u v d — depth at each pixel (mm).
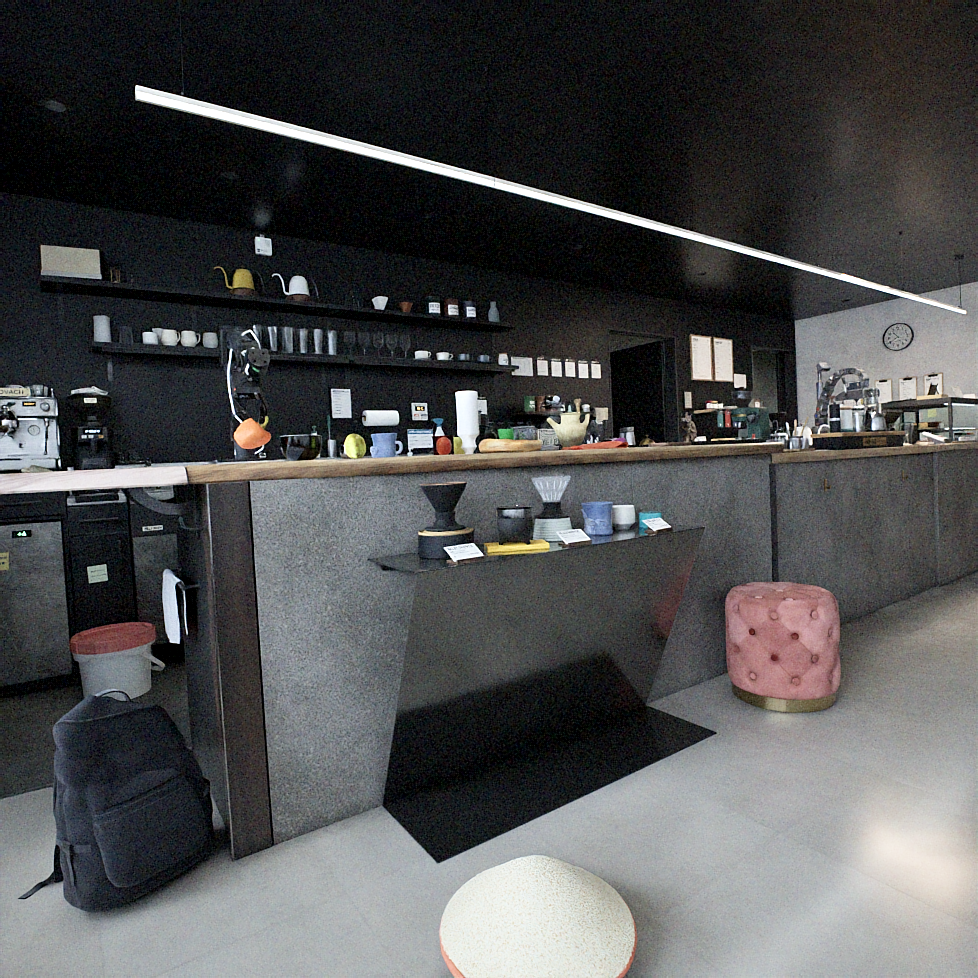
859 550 3236
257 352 1727
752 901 1229
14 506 2575
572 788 1692
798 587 2262
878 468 3360
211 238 3567
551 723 1943
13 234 3038
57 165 2788
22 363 3064
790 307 6401
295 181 3094
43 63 2089
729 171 3201
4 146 2597
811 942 1114
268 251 3715
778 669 2103
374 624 1647
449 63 2227
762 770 1740
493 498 1865
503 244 4161
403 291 4270
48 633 2642
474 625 1567
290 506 1521
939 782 1619
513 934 1019
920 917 1155
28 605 2602
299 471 1531
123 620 2805
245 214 3460
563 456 1946
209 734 1699
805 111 2643
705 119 2683
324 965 1120
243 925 1229
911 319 6097
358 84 2325
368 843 1490
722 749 1878
